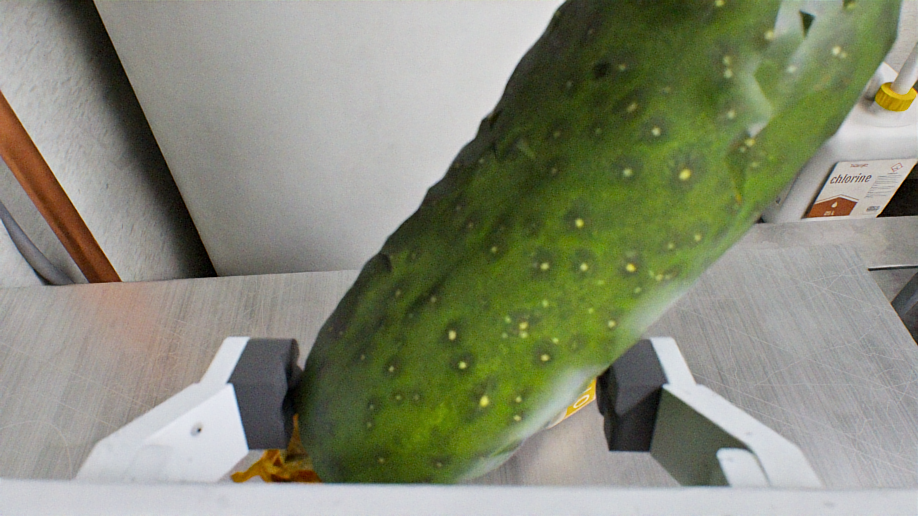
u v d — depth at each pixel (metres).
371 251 0.554
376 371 0.109
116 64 0.646
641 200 0.091
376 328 0.111
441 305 0.103
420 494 0.085
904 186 1.761
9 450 0.327
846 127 1.224
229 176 0.520
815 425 0.330
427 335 0.104
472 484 0.312
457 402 0.103
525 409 0.104
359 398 0.111
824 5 0.082
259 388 0.120
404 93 0.436
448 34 0.412
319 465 0.122
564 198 0.094
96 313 0.386
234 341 0.131
